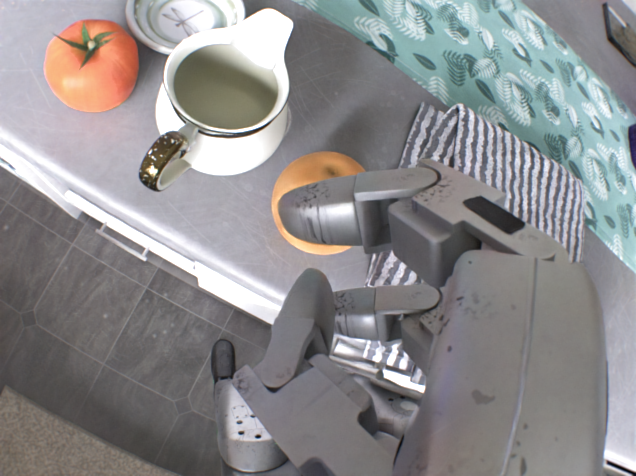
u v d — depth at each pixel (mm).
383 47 339
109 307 1002
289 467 417
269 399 95
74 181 231
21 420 842
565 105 426
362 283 280
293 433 86
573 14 513
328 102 305
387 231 134
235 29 208
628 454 344
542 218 319
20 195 973
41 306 936
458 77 364
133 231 857
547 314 63
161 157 170
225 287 649
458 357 64
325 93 306
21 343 894
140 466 923
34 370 891
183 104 249
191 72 243
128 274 1039
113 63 206
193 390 1027
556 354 57
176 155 194
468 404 58
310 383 97
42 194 998
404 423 485
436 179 113
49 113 231
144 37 241
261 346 1119
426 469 56
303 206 126
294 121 291
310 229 129
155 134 253
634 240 421
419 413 66
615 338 369
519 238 83
